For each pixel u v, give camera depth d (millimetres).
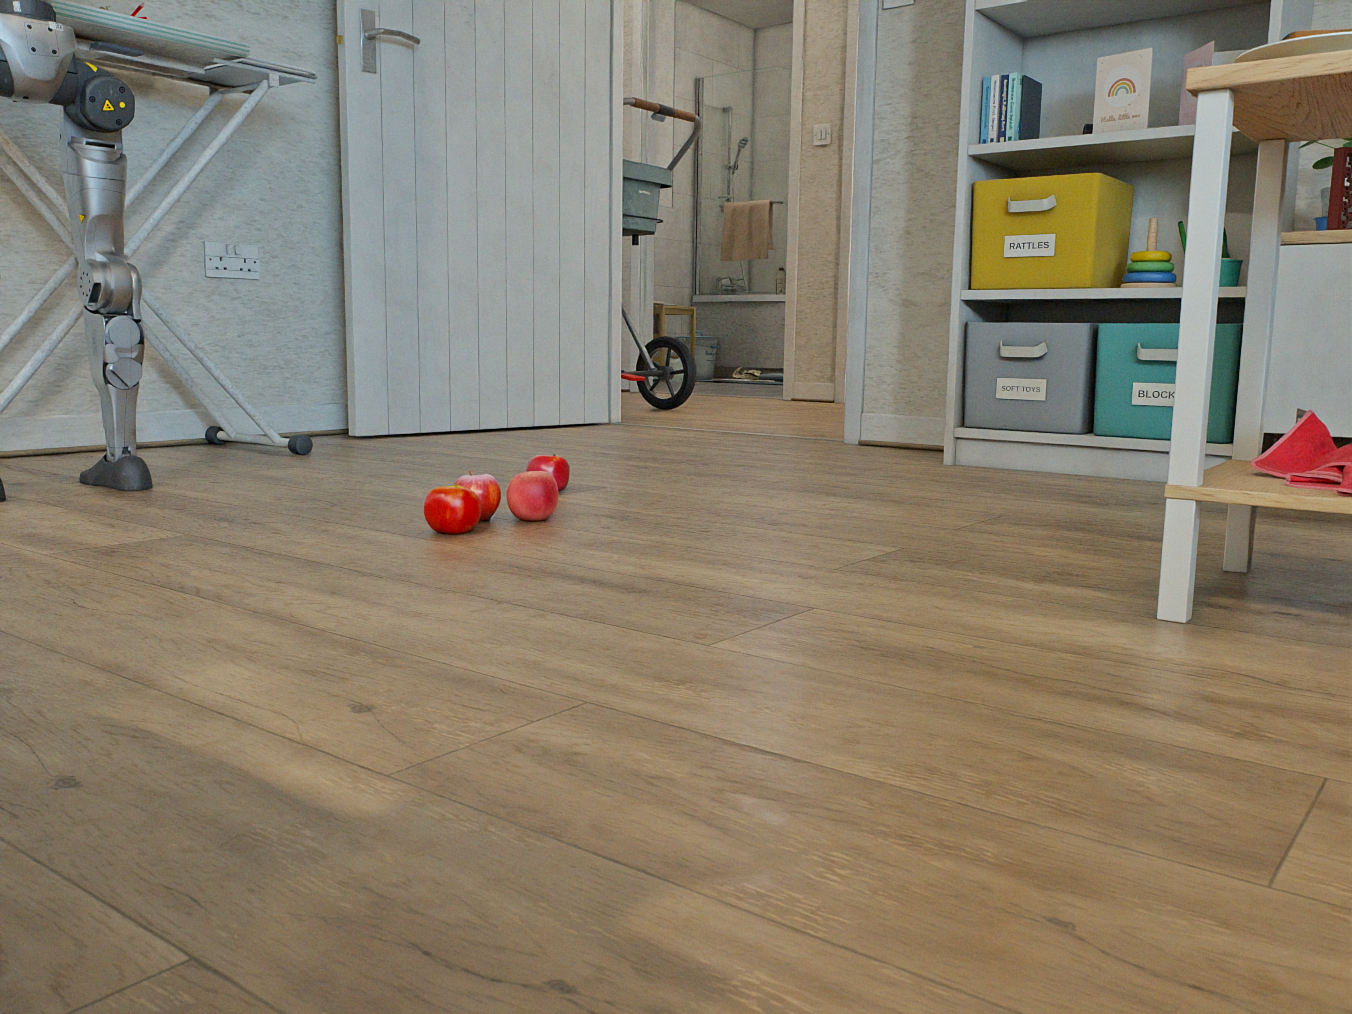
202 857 612
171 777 721
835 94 4876
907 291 2946
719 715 854
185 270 2761
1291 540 1658
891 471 2449
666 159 7318
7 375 2467
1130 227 2568
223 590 1239
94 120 1911
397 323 3033
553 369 3420
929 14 2830
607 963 515
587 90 3390
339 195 3084
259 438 2690
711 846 635
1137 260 2386
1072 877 604
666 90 7249
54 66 1832
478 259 3189
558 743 791
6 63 1789
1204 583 1351
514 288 3286
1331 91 1088
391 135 2959
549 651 1020
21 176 2273
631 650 1027
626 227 3946
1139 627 1137
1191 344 1123
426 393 3120
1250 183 2413
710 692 909
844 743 799
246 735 798
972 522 1779
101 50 2260
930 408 2942
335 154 3062
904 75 2887
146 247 2680
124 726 812
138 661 971
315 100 2997
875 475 2373
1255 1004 490
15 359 2476
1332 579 1385
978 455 2562
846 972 510
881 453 2831
